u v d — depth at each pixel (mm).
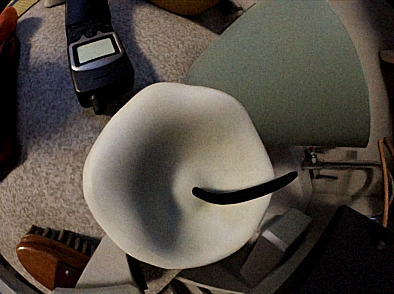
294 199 519
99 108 82
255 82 78
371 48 95
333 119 55
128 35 114
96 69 78
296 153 417
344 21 107
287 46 50
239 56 78
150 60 130
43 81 71
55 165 84
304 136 83
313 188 558
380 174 239
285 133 92
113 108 113
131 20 113
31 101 66
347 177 378
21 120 61
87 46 74
